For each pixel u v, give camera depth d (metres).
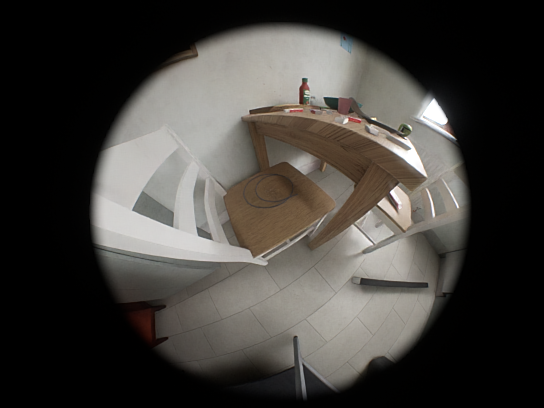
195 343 0.261
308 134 0.206
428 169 0.307
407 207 0.314
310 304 0.494
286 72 0.239
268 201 0.399
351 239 0.701
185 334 0.288
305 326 0.405
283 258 0.693
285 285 0.588
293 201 0.393
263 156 0.552
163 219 0.338
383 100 0.336
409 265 0.436
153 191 0.293
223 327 0.396
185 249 0.090
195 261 0.440
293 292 0.555
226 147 0.456
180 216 0.116
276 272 0.642
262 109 0.256
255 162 0.663
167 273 0.259
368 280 0.435
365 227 0.732
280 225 0.346
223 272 0.648
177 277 0.333
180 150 0.191
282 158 0.780
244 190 0.447
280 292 0.562
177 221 0.107
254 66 0.172
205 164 0.444
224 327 0.397
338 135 0.120
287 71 0.235
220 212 0.777
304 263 0.659
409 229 0.238
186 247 0.093
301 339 0.348
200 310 0.451
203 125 0.290
